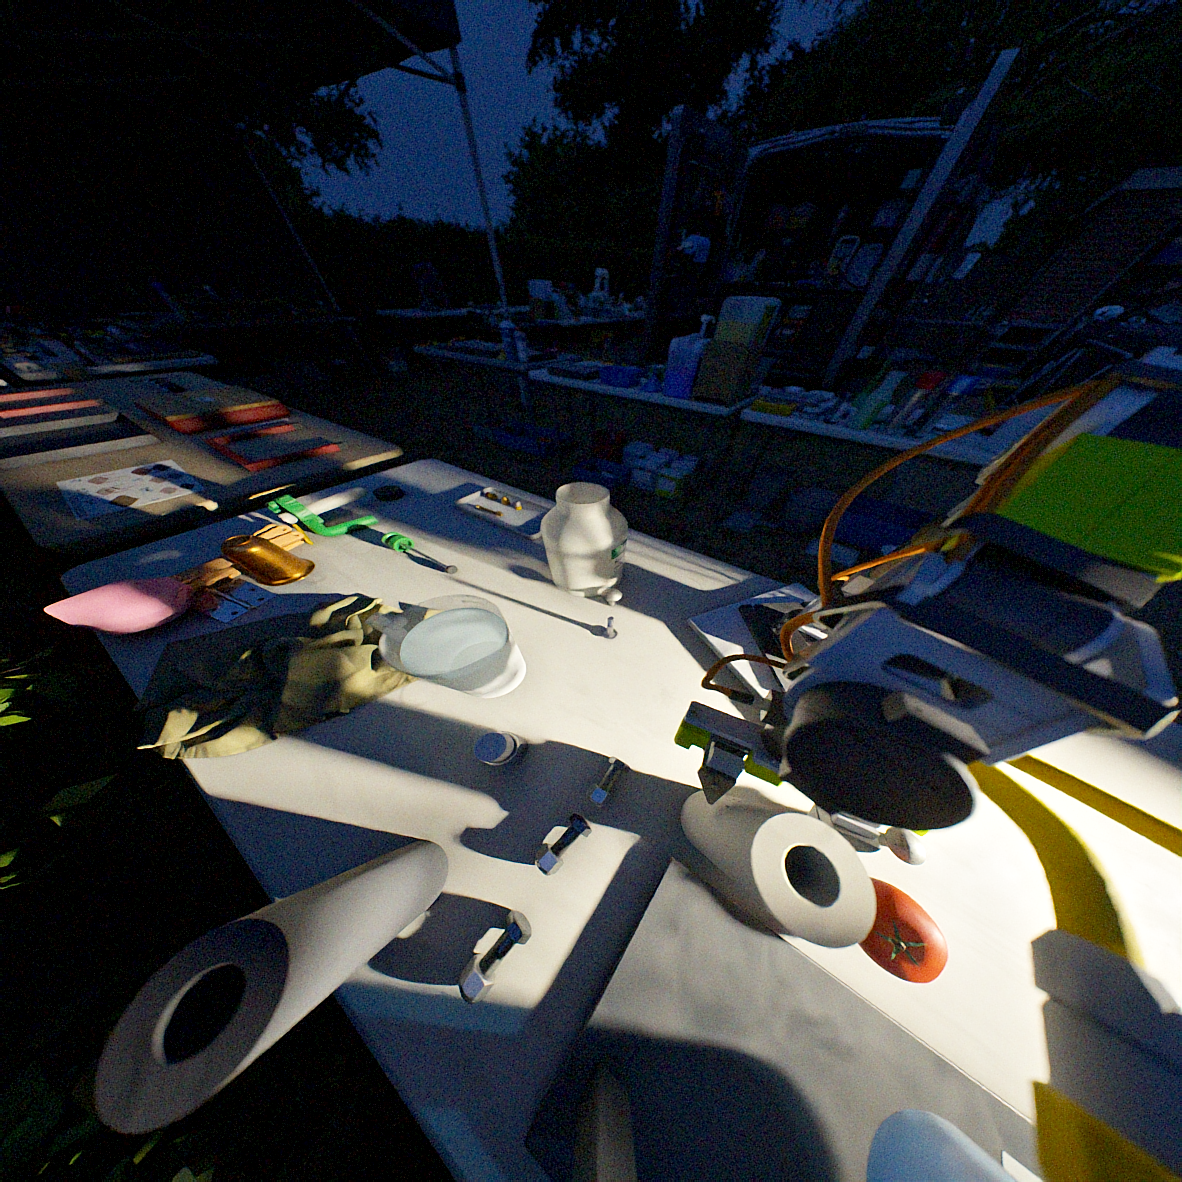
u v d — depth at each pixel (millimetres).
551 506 720
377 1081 272
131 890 415
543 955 244
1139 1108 75
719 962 238
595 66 7278
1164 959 252
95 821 364
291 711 349
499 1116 197
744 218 2796
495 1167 186
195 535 606
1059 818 124
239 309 2872
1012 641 115
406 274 4150
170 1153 202
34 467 782
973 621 121
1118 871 290
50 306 2549
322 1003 334
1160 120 3654
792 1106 197
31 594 625
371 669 403
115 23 2065
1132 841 306
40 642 708
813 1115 195
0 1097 192
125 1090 115
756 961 239
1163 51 3221
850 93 4578
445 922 255
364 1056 347
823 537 196
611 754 348
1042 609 127
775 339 3496
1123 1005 85
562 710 382
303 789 317
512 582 539
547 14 5490
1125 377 142
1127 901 275
